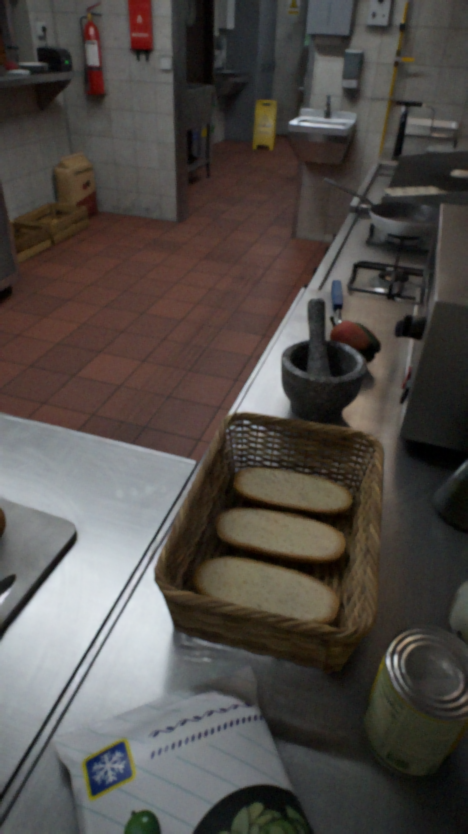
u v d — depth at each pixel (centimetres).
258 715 45.7
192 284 354.2
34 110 405.9
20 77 337.5
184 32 394.3
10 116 384.2
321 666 50.5
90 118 437.5
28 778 43.8
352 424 84.2
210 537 63.8
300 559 59.5
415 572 61.6
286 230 454.1
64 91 432.2
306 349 86.4
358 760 45.6
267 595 55.3
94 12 393.8
